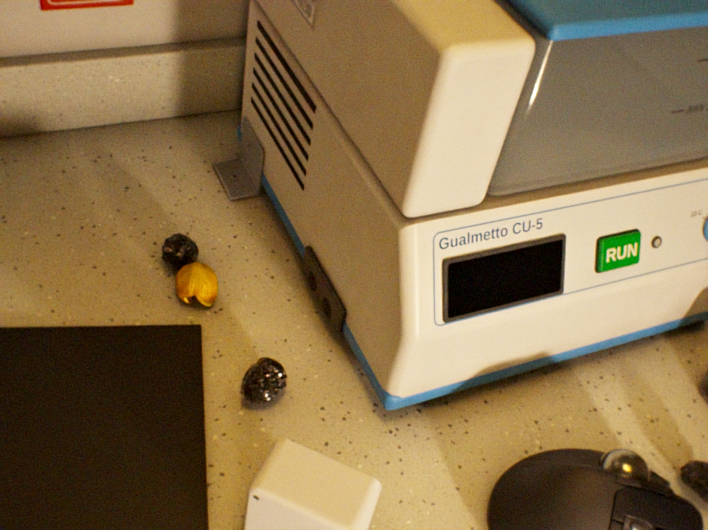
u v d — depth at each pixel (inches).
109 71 28.16
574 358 25.11
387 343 20.95
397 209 19.38
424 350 20.44
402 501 20.72
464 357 21.54
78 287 24.08
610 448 22.90
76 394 21.29
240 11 29.33
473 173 18.61
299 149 23.99
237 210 27.53
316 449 21.42
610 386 24.52
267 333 23.94
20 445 20.02
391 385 21.41
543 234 20.70
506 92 17.18
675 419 24.00
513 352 22.49
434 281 19.67
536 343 22.68
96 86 28.36
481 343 21.39
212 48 29.31
